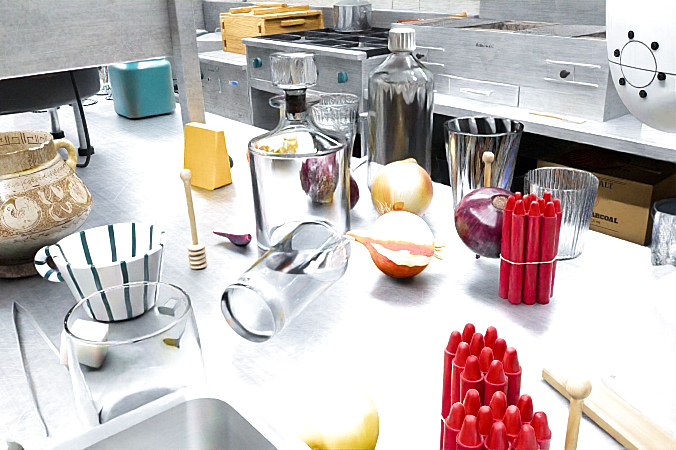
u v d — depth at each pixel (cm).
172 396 38.8
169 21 99.3
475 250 63.2
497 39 224.6
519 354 52.9
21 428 46.3
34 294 65.4
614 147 188.0
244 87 339.1
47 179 65.7
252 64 327.1
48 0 87.8
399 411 46.8
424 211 77.8
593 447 42.7
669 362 41.5
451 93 247.1
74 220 67.4
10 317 61.2
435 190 90.3
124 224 64.8
